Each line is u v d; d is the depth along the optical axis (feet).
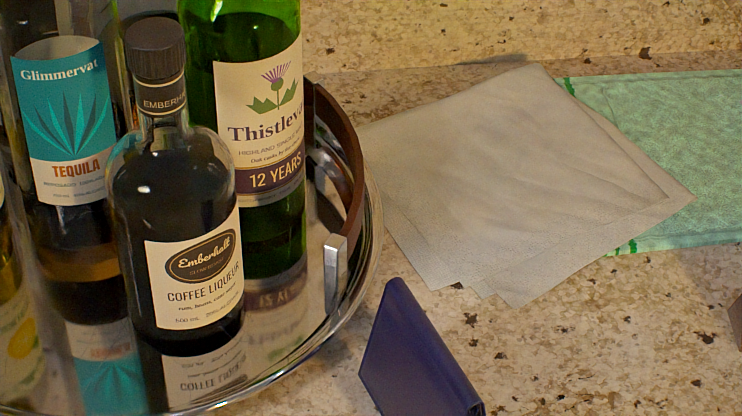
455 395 2.359
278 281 2.918
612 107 3.407
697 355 2.776
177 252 2.592
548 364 2.757
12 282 2.904
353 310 2.757
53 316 2.827
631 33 3.561
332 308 2.786
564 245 3.000
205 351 2.759
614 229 3.044
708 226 3.065
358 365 2.752
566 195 3.122
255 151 2.823
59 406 2.638
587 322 2.849
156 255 2.598
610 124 3.321
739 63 3.593
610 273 2.964
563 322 2.849
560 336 2.817
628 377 2.729
